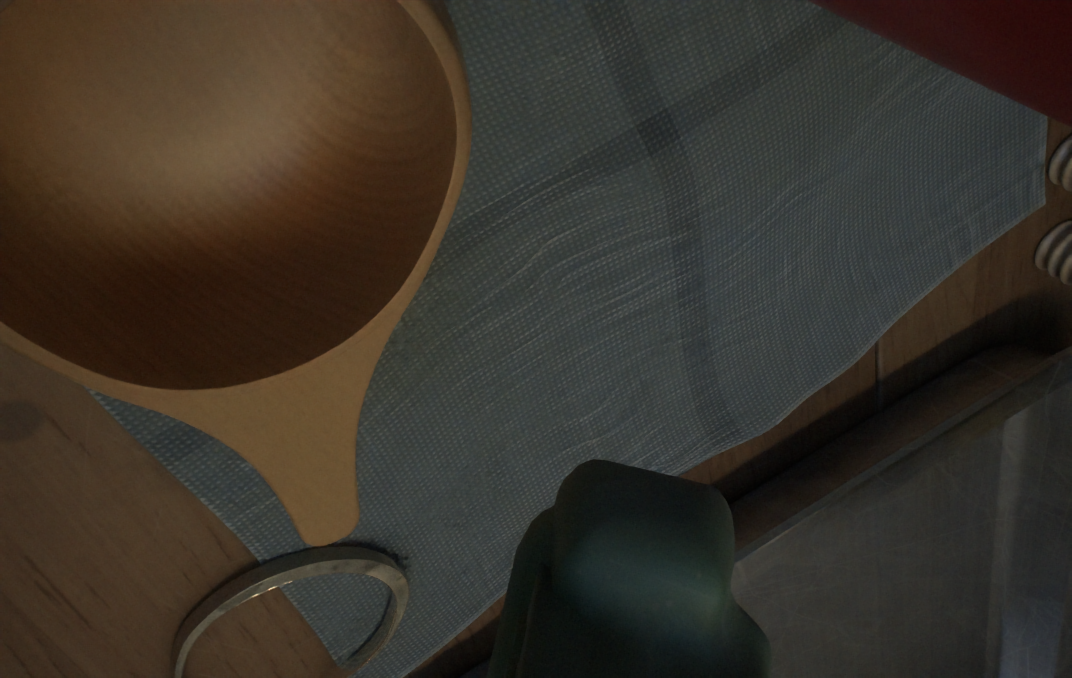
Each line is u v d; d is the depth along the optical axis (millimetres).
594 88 282
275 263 229
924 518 495
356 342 206
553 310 319
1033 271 434
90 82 213
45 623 293
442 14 181
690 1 282
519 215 293
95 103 216
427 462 328
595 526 91
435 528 346
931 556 518
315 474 220
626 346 343
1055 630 559
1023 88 87
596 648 87
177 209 230
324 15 220
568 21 264
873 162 352
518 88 270
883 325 402
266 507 306
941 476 481
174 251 228
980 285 422
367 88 225
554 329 324
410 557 347
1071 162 392
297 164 234
